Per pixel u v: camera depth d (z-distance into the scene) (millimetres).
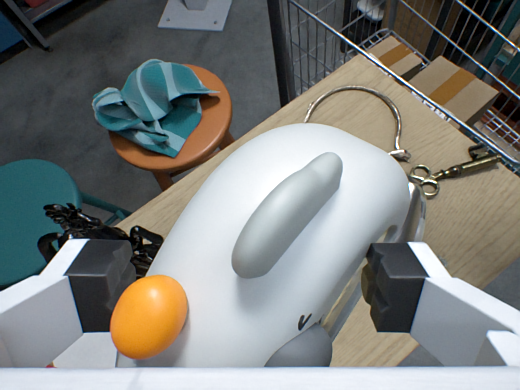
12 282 836
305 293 82
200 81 971
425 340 90
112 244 94
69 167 1836
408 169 492
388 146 509
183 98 922
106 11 2251
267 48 1988
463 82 1026
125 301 76
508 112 1507
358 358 411
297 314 83
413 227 413
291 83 1160
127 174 1781
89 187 1777
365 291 103
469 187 473
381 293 94
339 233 85
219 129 927
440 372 54
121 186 1759
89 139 1889
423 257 93
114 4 2267
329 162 77
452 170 471
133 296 75
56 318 83
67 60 2127
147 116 898
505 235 445
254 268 70
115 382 50
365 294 103
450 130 507
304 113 546
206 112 954
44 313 80
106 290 86
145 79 885
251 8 2118
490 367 55
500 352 66
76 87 2038
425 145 503
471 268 435
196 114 942
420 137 508
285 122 543
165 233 497
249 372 53
